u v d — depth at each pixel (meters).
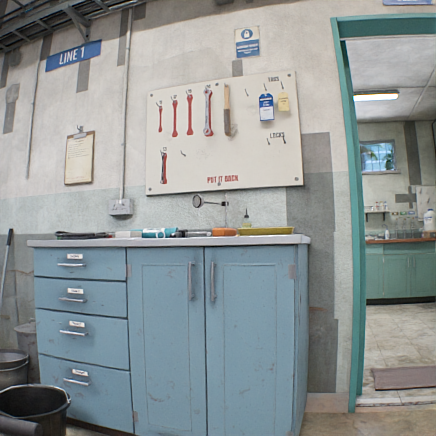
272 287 1.242
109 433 1.481
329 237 1.762
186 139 2.023
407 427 1.383
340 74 1.789
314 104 1.830
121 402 1.395
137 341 1.388
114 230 2.146
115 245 1.430
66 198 2.282
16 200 2.435
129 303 1.410
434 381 1.846
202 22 2.072
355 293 1.695
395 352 2.563
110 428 1.425
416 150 5.198
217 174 1.950
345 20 1.793
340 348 1.699
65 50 2.403
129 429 1.376
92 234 1.542
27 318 2.334
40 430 0.429
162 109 2.085
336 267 1.740
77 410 1.464
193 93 2.032
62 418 1.216
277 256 1.245
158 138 2.079
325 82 1.818
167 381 1.337
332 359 1.706
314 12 1.858
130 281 1.415
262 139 1.887
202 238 1.318
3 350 1.918
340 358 1.694
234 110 1.947
